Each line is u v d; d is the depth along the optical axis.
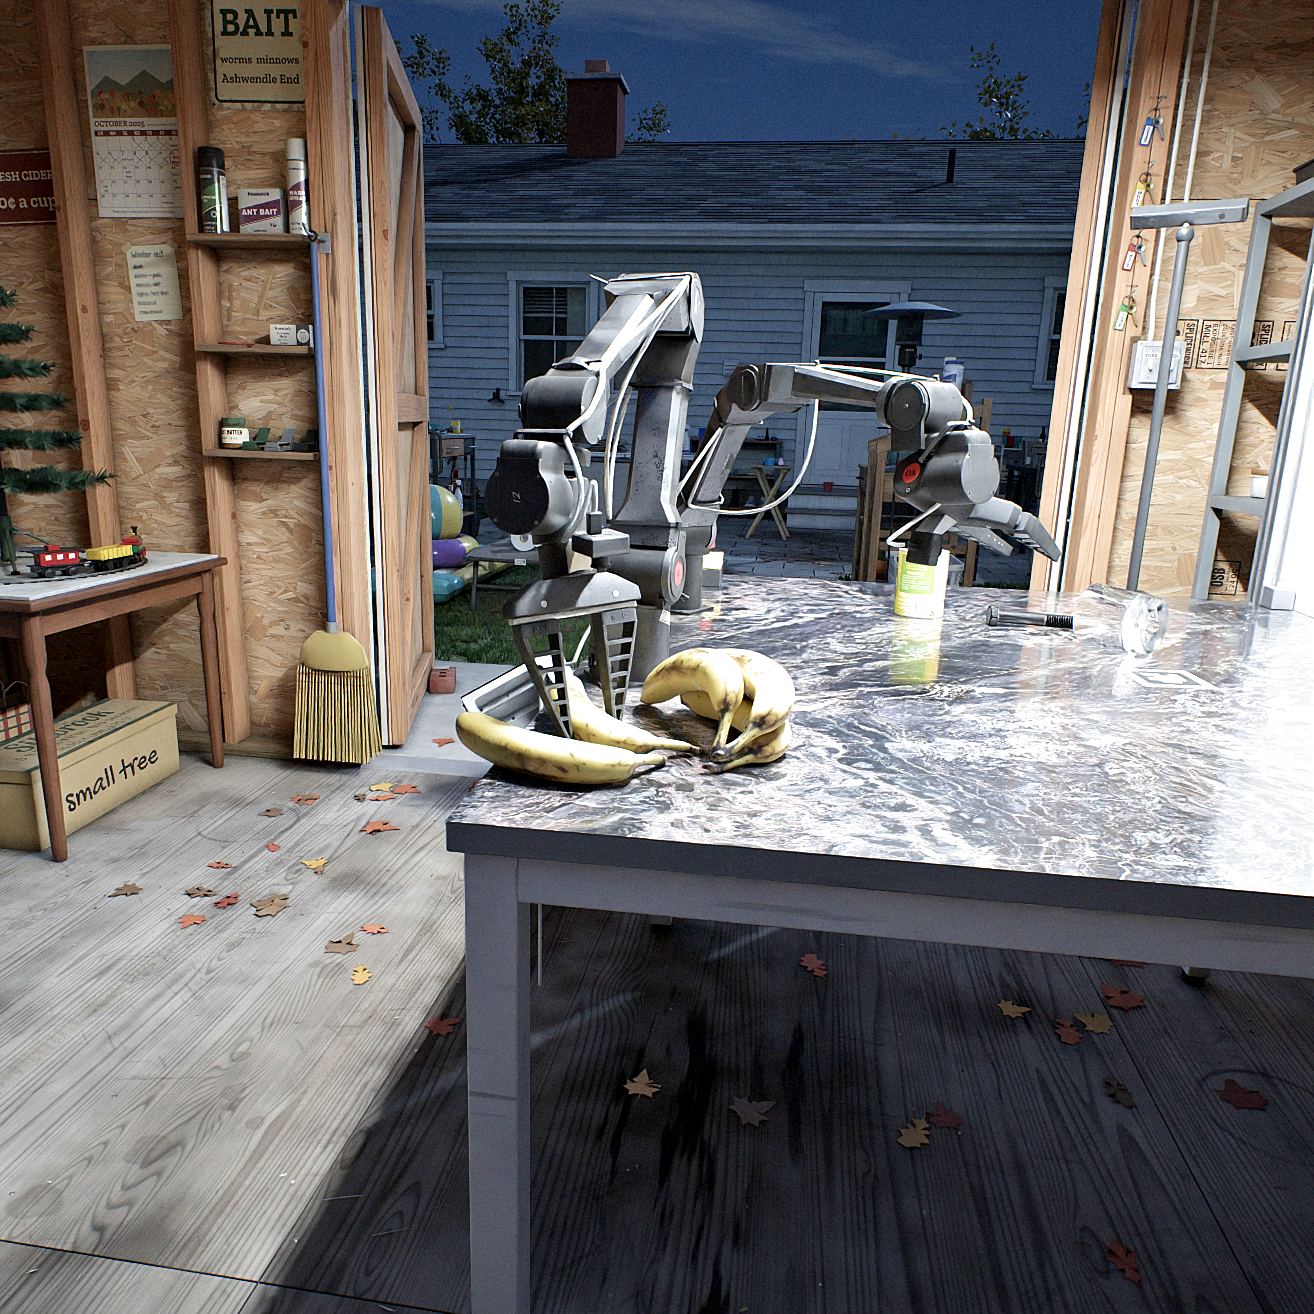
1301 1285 1.229
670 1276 1.213
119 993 1.759
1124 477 2.500
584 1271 1.217
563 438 0.797
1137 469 2.491
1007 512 1.064
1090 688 1.124
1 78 2.688
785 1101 1.531
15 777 2.256
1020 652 1.295
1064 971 1.927
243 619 2.959
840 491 10.355
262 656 2.982
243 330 2.753
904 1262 1.244
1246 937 0.652
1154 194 2.265
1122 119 2.347
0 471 2.403
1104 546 2.462
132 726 2.610
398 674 3.000
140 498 2.920
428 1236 1.261
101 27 2.616
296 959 1.885
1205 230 2.345
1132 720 1.003
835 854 0.668
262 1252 1.229
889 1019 1.753
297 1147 1.406
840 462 10.796
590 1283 1.200
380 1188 1.336
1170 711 1.040
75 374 2.764
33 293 2.819
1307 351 1.616
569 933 2.009
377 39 2.581
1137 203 2.271
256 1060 1.590
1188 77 2.197
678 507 1.429
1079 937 0.668
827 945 1.996
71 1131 1.423
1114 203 2.370
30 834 2.293
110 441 2.880
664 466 1.053
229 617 2.884
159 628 3.012
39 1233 1.247
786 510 9.935
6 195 2.761
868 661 1.220
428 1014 1.726
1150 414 2.457
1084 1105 1.545
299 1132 1.435
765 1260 1.241
